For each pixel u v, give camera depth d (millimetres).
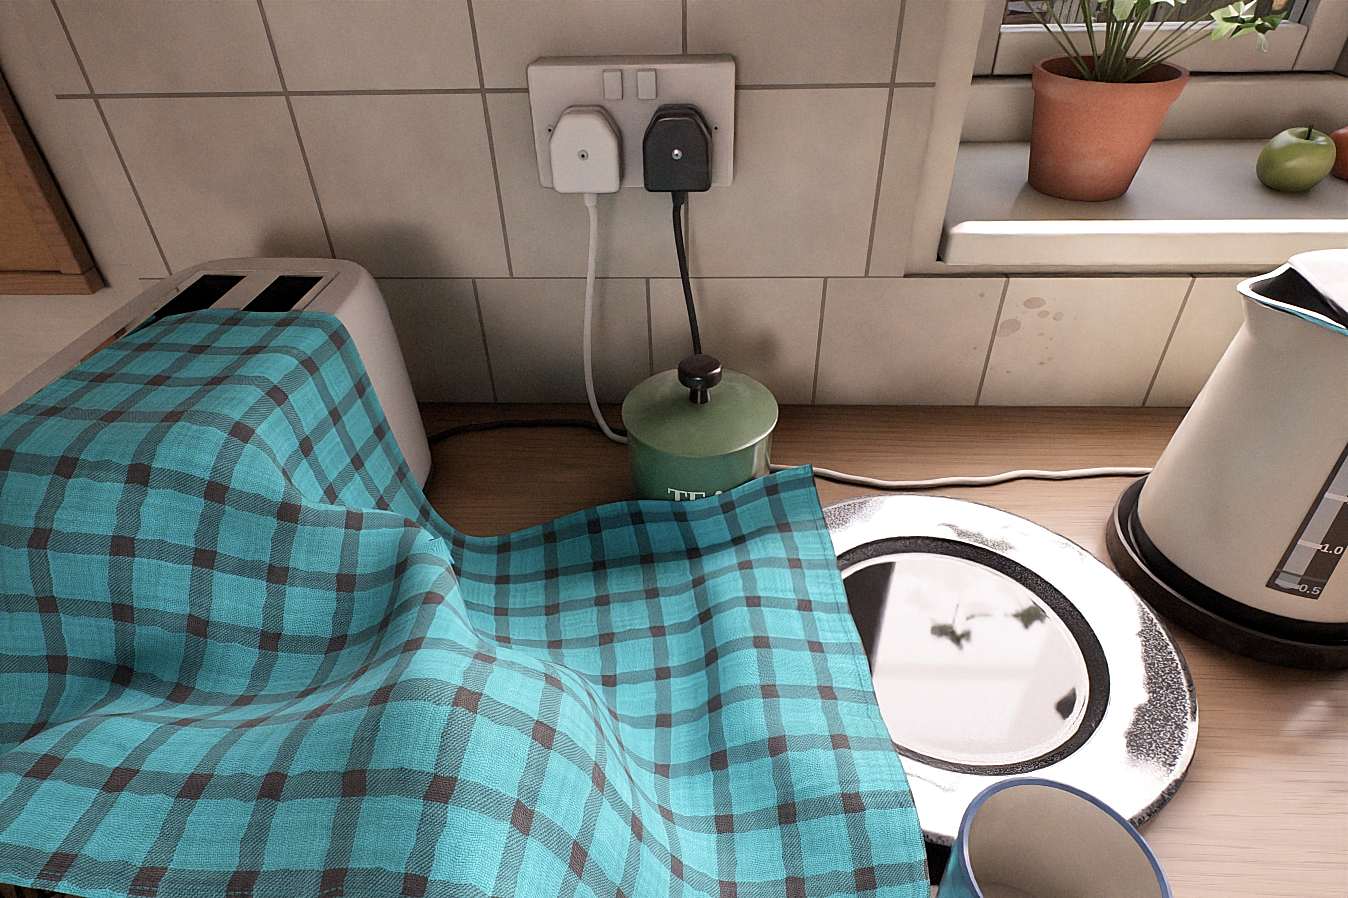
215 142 627
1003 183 734
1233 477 483
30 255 688
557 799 331
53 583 385
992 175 753
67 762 335
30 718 399
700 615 533
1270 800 431
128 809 318
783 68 576
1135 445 689
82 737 344
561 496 651
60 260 683
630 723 472
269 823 310
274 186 646
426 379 752
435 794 307
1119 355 703
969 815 333
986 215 671
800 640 502
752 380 611
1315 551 465
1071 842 356
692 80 550
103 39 585
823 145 607
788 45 566
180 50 587
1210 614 507
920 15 551
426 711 317
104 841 309
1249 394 468
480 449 706
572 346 723
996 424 719
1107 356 704
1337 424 433
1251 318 459
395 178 637
